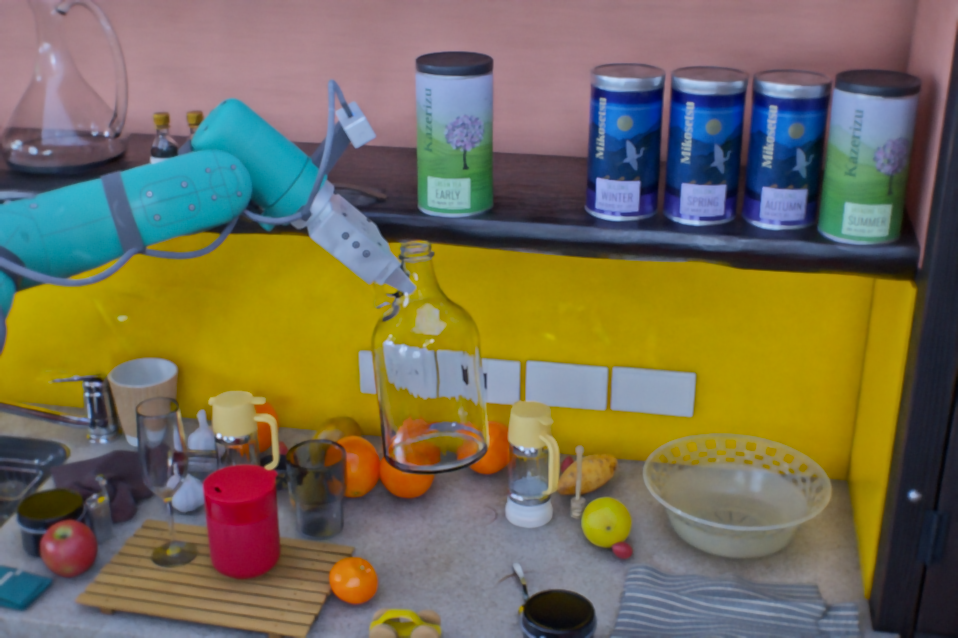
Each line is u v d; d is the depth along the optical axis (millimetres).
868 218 1375
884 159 1348
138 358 1969
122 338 1960
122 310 1939
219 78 1764
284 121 1771
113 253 1193
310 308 1876
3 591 1544
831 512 1742
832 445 1804
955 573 1452
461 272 1806
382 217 1489
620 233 1438
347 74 1726
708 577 1590
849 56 1591
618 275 1762
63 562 1565
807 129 1392
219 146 1281
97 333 1965
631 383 1816
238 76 1757
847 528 1705
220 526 1524
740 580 1575
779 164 1409
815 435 1803
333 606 1544
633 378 1812
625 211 1461
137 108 1806
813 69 1606
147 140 1785
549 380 1839
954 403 1379
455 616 1526
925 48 1452
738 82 1393
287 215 1327
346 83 1731
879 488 1508
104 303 1940
